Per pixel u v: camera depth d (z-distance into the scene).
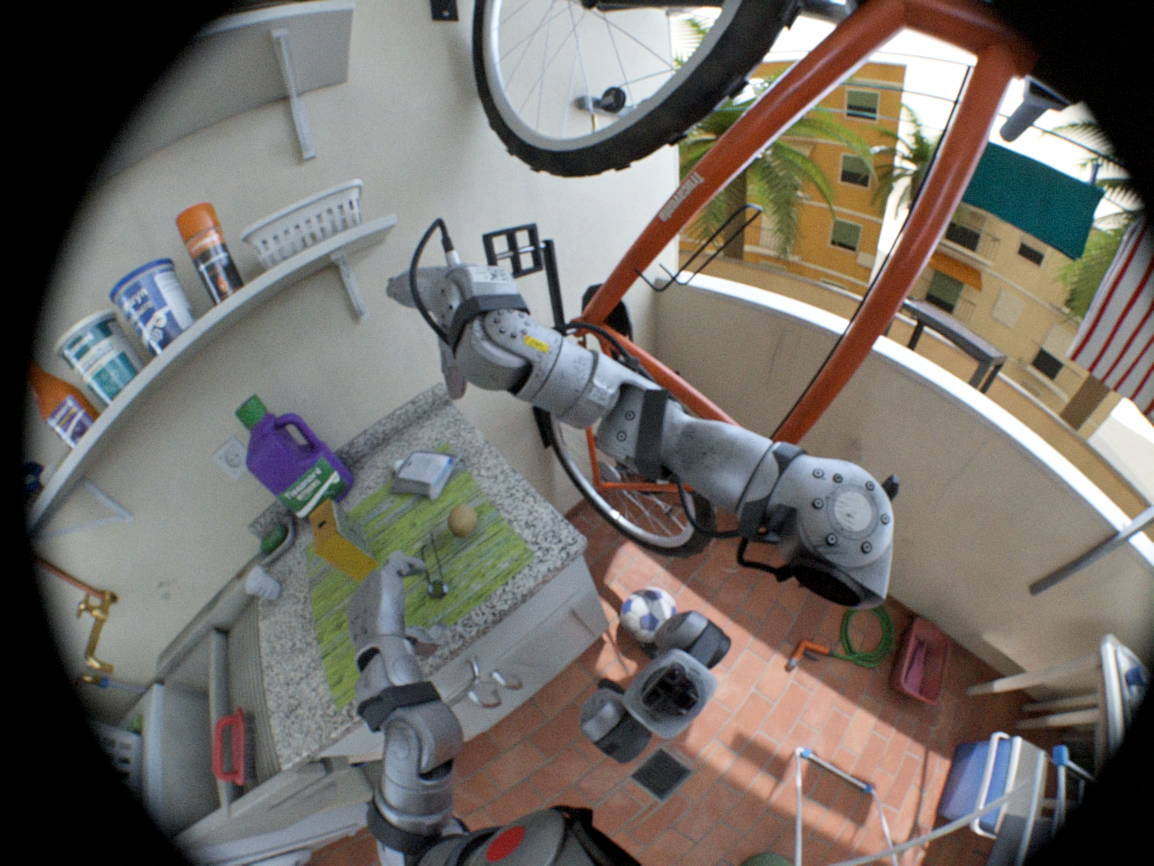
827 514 0.138
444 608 0.318
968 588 0.516
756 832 0.378
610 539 1.346
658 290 0.352
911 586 0.757
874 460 0.741
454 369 0.257
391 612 0.195
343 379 0.453
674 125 0.194
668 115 0.184
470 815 0.464
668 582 1.174
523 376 0.237
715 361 1.062
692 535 0.681
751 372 0.969
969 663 0.502
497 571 0.358
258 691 0.192
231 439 0.273
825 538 0.134
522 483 0.466
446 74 0.212
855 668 0.744
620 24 0.261
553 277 0.421
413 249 0.431
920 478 0.614
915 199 0.104
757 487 0.177
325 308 0.356
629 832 0.454
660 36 0.326
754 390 1.002
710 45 0.099
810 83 0.084
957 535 0.536
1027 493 0.287
